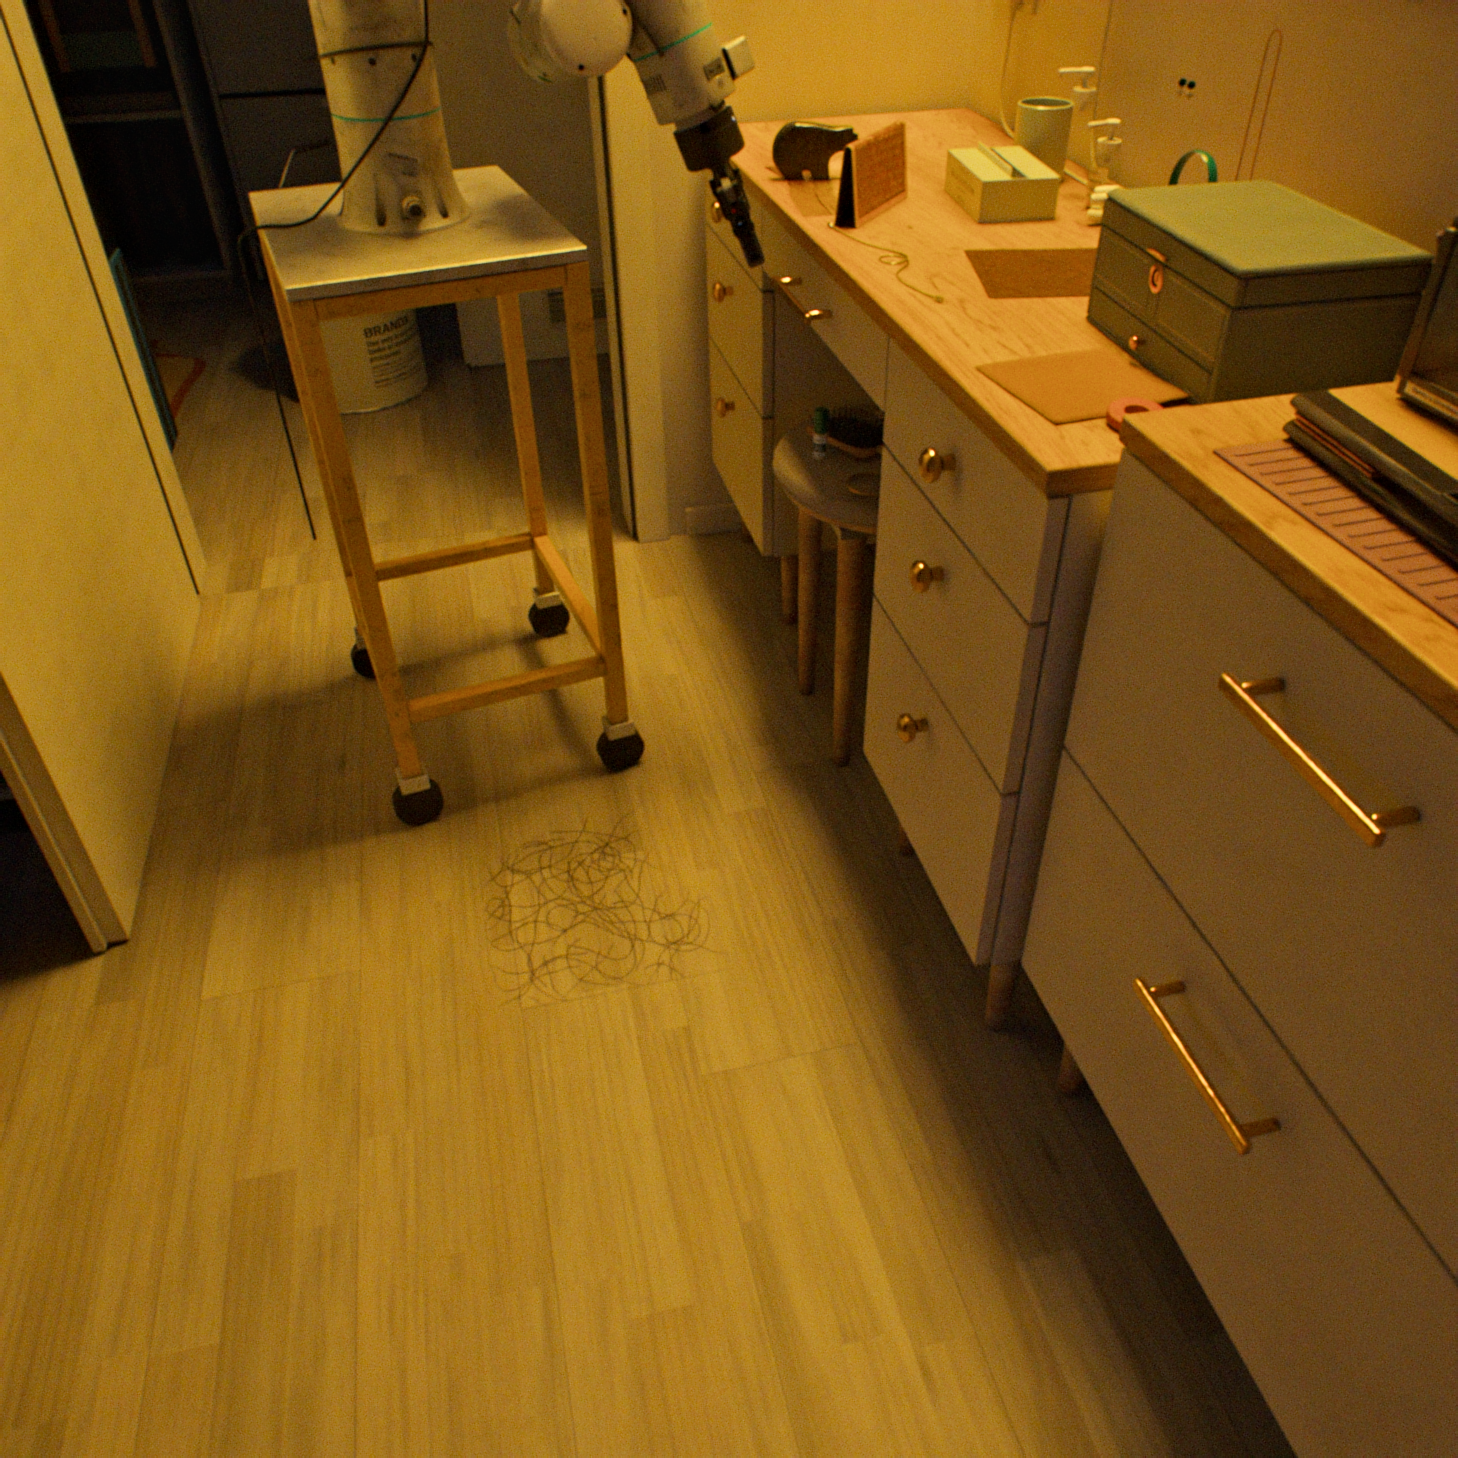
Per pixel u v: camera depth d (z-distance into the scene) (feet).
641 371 7.099
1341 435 2.582
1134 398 3.303
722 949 5.027
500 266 4.358
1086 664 3.348
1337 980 2.483
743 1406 3.596
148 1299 3.881
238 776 5.971
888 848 5.495
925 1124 4.351
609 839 5.570
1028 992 4.823
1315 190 4.135
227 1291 3.898
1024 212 4.826
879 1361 3.694
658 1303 3.846
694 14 4.272
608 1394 3.629
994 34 6.229
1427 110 3.622
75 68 10.244
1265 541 2.469
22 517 4.663
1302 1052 2.641
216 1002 4.842
